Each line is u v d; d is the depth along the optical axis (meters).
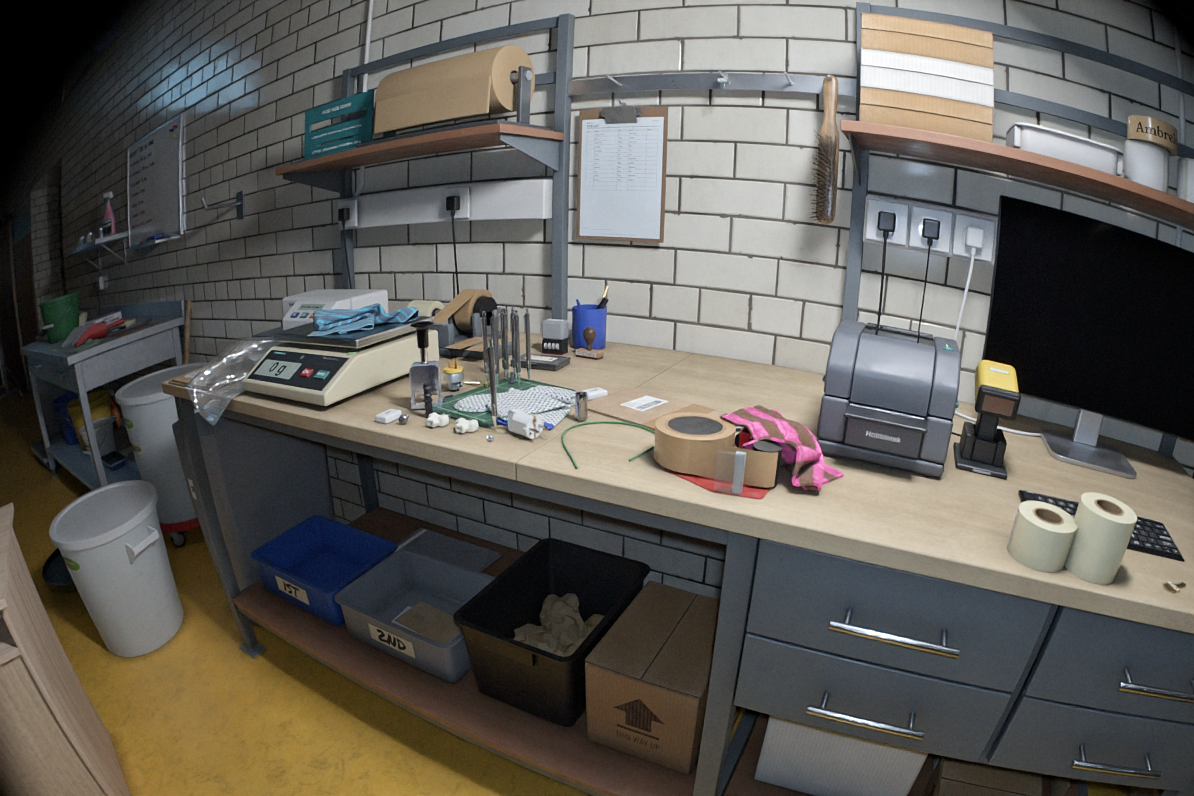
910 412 0.843
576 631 1.457
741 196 1.296
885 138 0.898
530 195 1.409
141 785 1.140
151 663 1.567
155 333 2.256
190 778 1.215
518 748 1.234
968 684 0.728
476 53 1.147
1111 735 0.649
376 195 1.591
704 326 1.458
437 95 1.193
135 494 1.631
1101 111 0.860
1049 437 1.050
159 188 2.189
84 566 1.375
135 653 1.570
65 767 0.810
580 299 1.562
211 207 1.846
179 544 2.206
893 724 0.795
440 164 1.564
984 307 1.166
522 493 0.935
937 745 0.777
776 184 1.253
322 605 1.530
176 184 2.113
